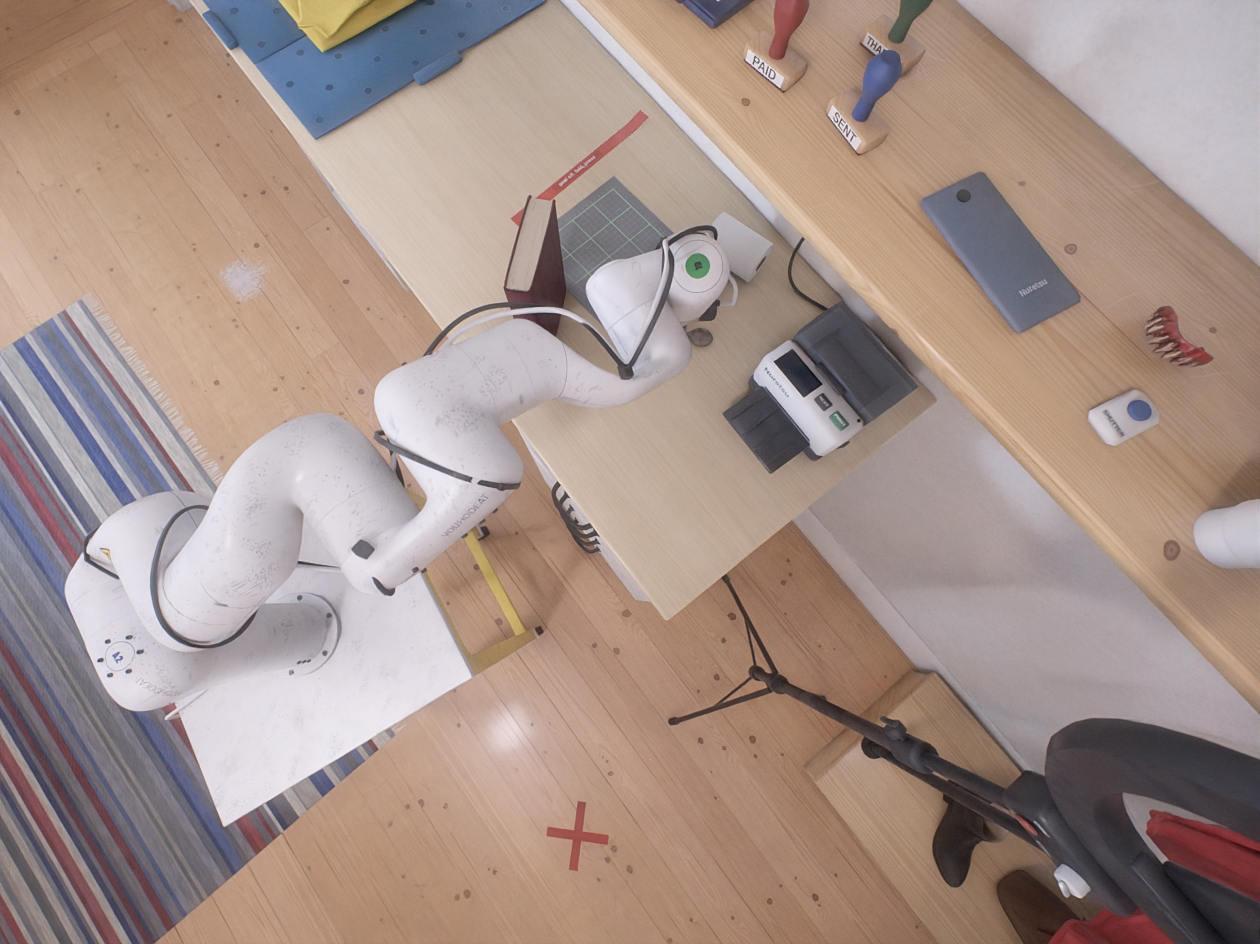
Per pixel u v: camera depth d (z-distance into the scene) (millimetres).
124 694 520
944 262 481
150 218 1969
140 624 534
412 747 1595
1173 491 438
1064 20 493
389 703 808
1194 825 891
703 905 1515
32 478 1754
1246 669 409
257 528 449
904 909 1518
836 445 792
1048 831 448
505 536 1732
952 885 1390
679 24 536
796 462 885
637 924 1503
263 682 813
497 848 1540
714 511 866
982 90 523
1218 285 479
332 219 1976
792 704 1632
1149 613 828
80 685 1619
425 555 466
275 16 1059
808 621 1685
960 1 548
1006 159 506
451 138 1014
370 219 975
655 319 494
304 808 1555
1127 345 466
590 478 876
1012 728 1429
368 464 481
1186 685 855
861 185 498
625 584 1476
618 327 575
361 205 981
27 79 2095
